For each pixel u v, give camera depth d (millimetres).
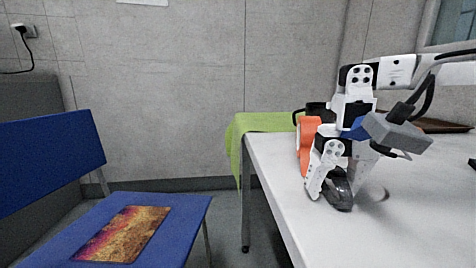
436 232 237
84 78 1390
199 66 1434
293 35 1445
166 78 1434
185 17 1355
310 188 271
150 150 1549
